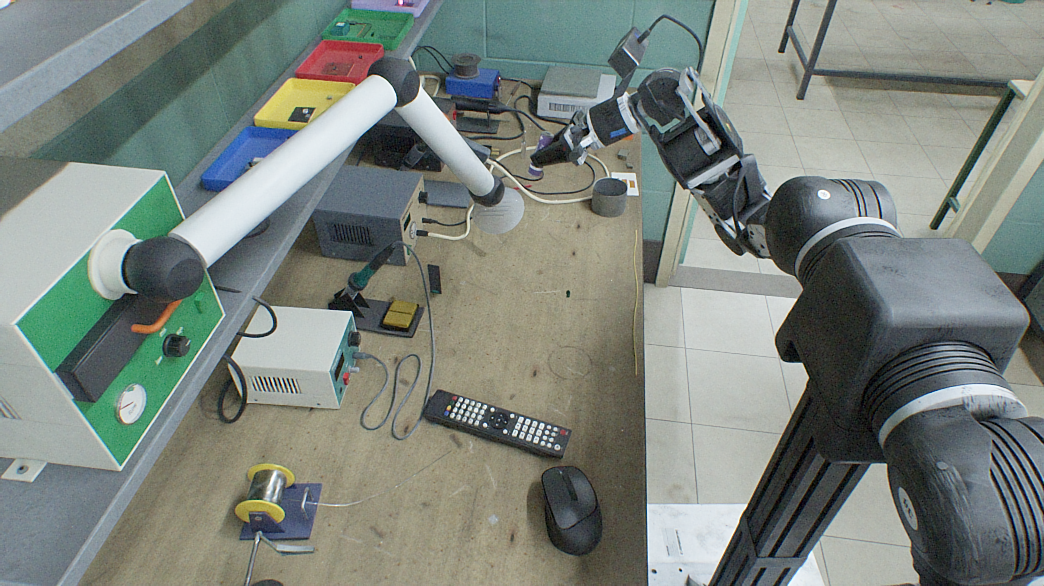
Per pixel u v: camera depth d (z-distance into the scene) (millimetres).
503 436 949
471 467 933
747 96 3482
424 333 1126
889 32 4187
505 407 1013
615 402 1025
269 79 1163
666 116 822
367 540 850
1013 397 461
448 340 1115
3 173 593
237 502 886
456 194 1424
